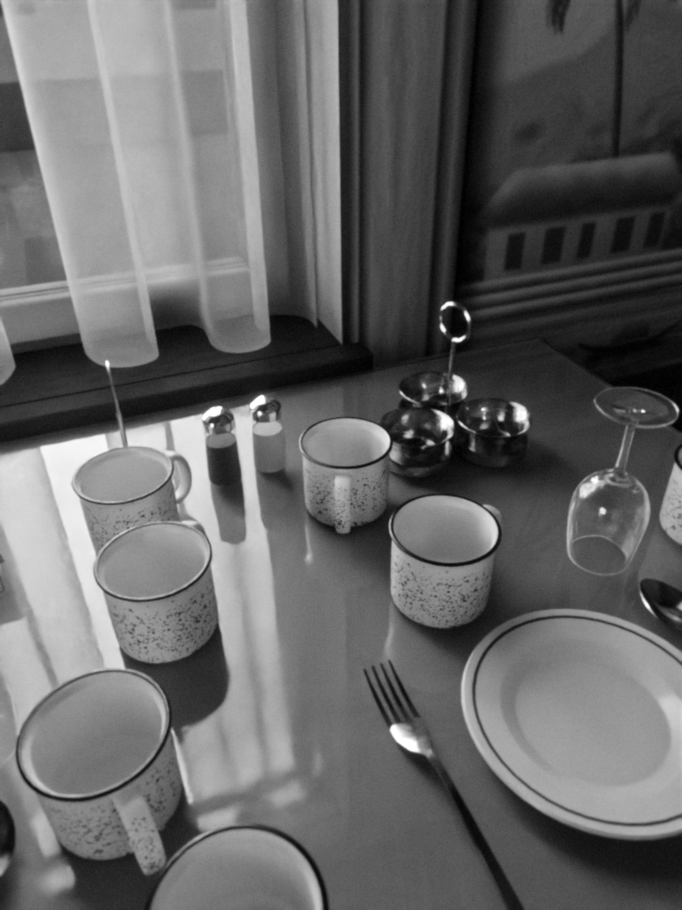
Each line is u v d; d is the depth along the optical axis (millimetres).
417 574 565
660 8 906
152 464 691
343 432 732
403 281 980
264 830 380
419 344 1047
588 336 1161
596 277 1101
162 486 636
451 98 869
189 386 904
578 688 537
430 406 818
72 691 462
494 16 836
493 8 831
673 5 910
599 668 552
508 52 865
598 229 1054
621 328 1179
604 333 1171
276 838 378
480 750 482
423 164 901
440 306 1025
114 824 420
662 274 1148
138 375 930
